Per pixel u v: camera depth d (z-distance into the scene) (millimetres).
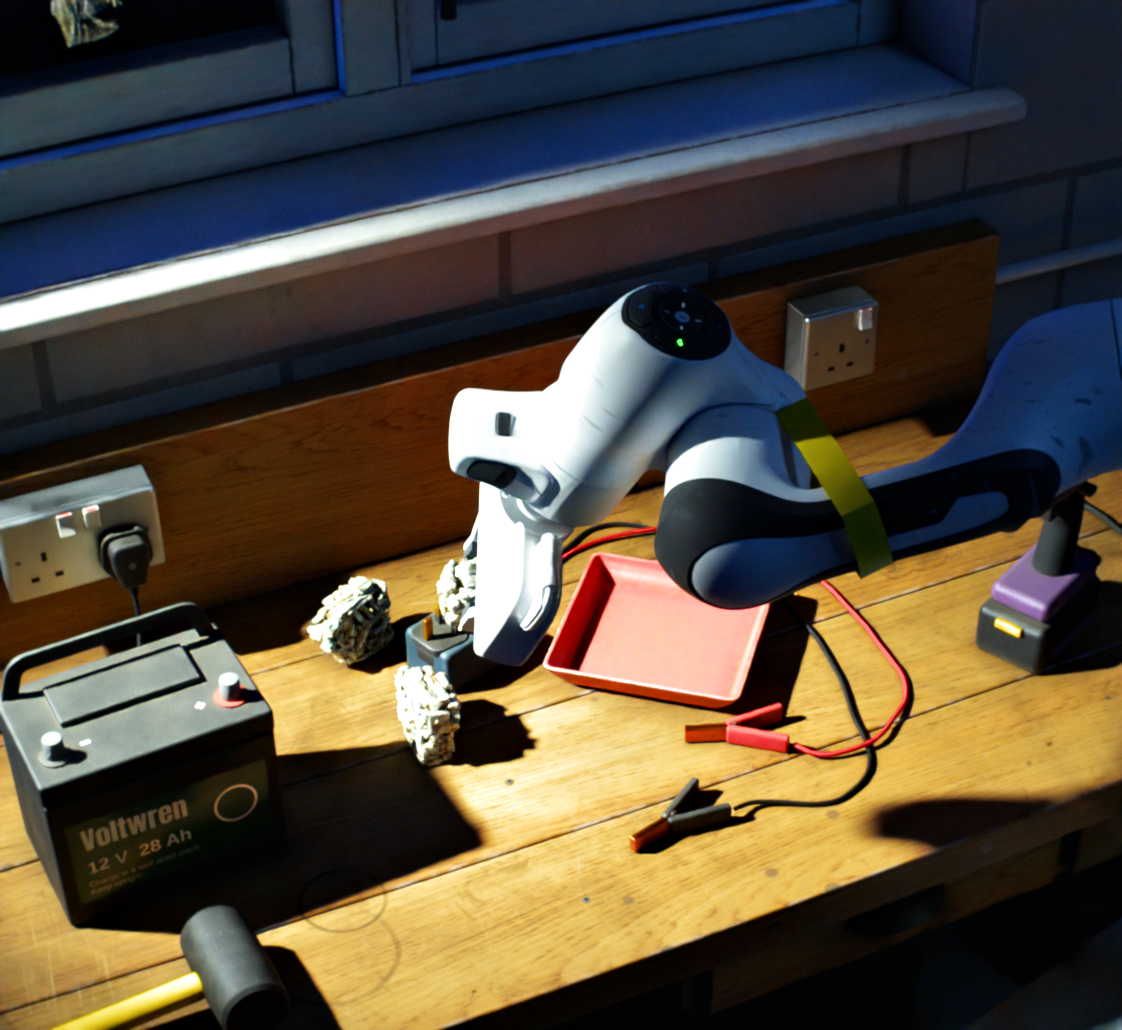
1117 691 1867
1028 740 1817
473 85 2015
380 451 1971
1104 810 1786
